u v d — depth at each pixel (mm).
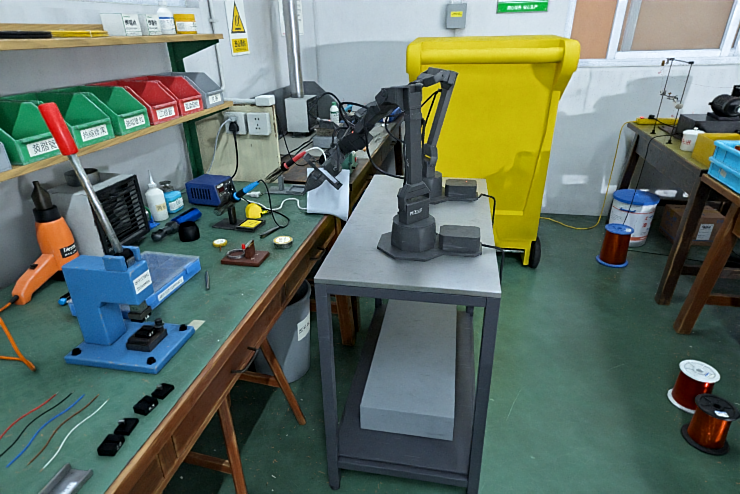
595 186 3572
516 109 2485
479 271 1222
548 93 2427
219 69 2203
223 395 1074
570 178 3583
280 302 1374
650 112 3290
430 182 1689
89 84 1421
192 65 2007
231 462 1393
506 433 1748
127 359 927
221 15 2208
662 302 2514
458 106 2522
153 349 954
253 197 1837
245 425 1799
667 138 2780
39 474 720
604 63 3270
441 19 3296
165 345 965
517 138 2550
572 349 2187
